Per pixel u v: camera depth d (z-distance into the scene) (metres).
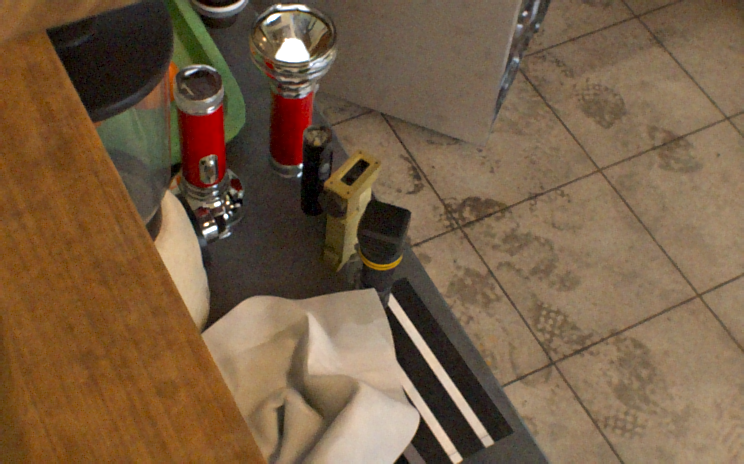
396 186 2.279
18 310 0.450
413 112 2.297
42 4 0.155
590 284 2.179
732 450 2.002
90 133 0.503
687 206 2.303
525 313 2.132
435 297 1.103
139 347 0.445
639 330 2.128
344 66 2.267
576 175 2.328
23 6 0.154
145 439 0.423
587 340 2.108
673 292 2.182
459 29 2.075
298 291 1.095
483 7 2.014
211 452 0.422
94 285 0.459
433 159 2.325
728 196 2.325
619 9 2.613
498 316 2.124
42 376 0.435
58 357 0.440
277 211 1.147
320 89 2.349
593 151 2.367
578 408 2.027
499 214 2.258
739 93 2.490
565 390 2.046
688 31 2.588
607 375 2.069
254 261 1.111
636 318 2.143
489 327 2.109
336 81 2.311
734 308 2.171
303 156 1.079
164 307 0.456
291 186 1.166
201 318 1.031
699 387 2.069
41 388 0.432
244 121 1.177
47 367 0.437
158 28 0.777
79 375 0.436
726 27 2.604
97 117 0.737
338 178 1.027
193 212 0.994
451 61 2.146
